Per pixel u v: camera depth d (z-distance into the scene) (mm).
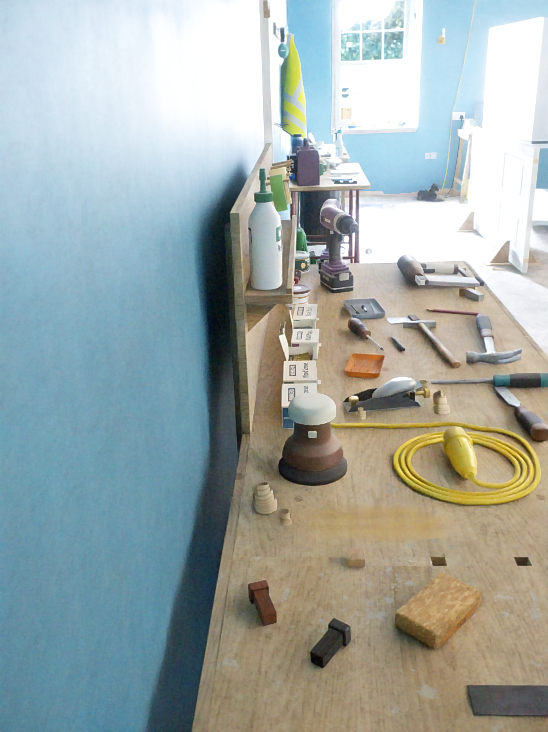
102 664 670
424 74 8575
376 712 804
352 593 988
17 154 491
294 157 4946
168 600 980
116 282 740
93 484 651
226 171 1773
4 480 462
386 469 1290
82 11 640
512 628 916
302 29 8450
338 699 823
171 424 1020
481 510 1161
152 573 884
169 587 988
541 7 8252
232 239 1285
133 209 817
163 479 959
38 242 527
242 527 1141
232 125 1936
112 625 705
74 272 607
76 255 613
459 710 803
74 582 595
